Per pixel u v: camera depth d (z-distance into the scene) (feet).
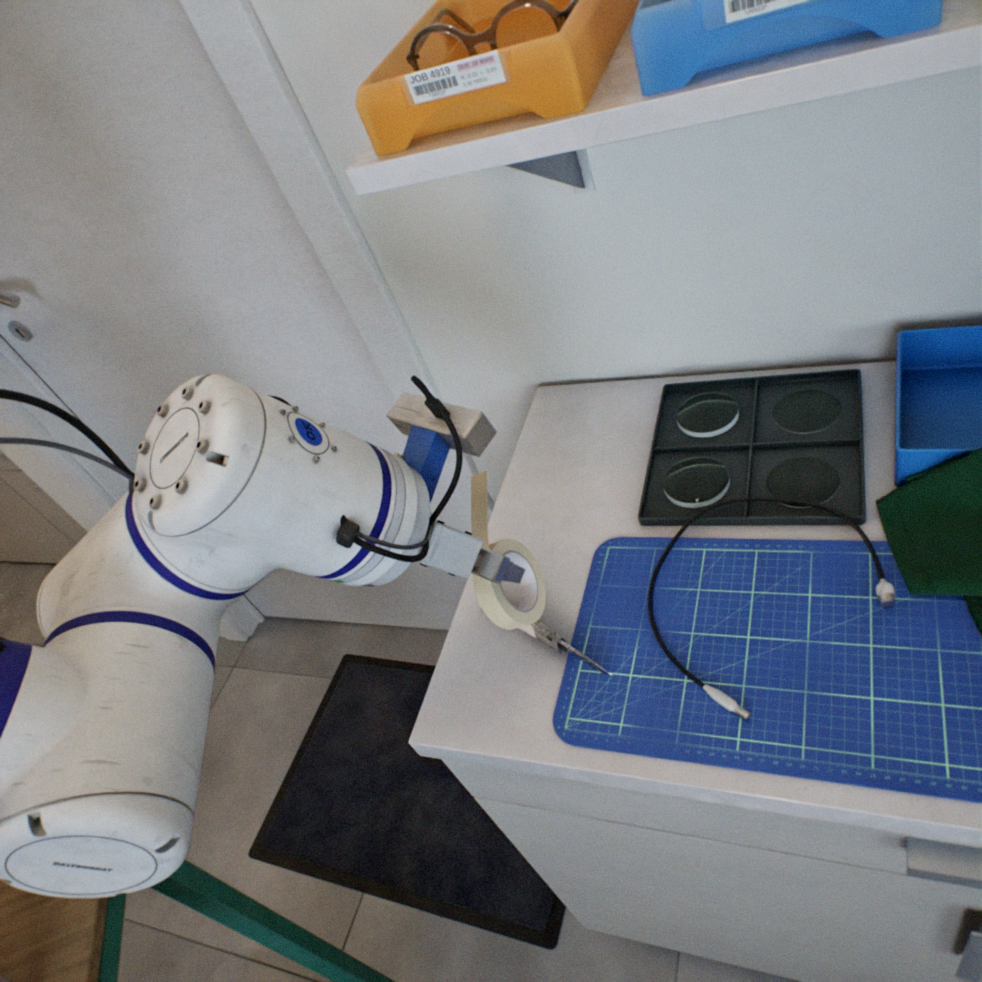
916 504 2.403
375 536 1.649
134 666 1.409
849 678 2.138
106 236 3.882
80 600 1.515
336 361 4.103
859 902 2.564
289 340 4.082
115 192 3.646
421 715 2.533
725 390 3.051
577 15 1.677
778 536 2.533
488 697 2.494
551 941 4.385
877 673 2.121
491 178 2.829
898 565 2.281
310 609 6.532
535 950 4.390
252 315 4.017
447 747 2.423
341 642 6.429
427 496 1.787
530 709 2.414
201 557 1.515
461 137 1.837
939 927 2.529
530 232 2.954
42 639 7.798
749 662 2.266
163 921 5.280
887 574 2.306
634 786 2.215
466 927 4.597
